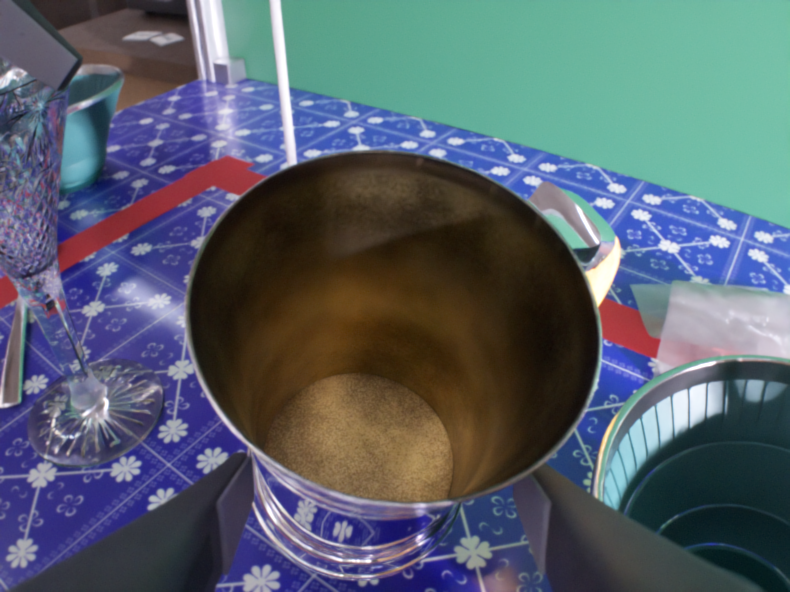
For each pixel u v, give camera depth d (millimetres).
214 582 111
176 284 397
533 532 124
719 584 78
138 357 342
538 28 484
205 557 105
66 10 1980
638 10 427
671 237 428
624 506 196
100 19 1220
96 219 469
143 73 951
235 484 128
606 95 479
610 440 182
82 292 393
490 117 558
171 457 286
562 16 466
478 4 505
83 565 85
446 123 591
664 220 447
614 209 460
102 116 477
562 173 508
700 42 411
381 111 625
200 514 109
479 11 508
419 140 565
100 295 389
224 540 117
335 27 610
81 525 254
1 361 340
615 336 346
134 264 417
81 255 428
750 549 222
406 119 606
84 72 533
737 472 217
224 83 714
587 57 472
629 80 461
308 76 667
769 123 408
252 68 714
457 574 237
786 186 422
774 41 376
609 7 439
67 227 461
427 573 238
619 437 189
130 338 355
